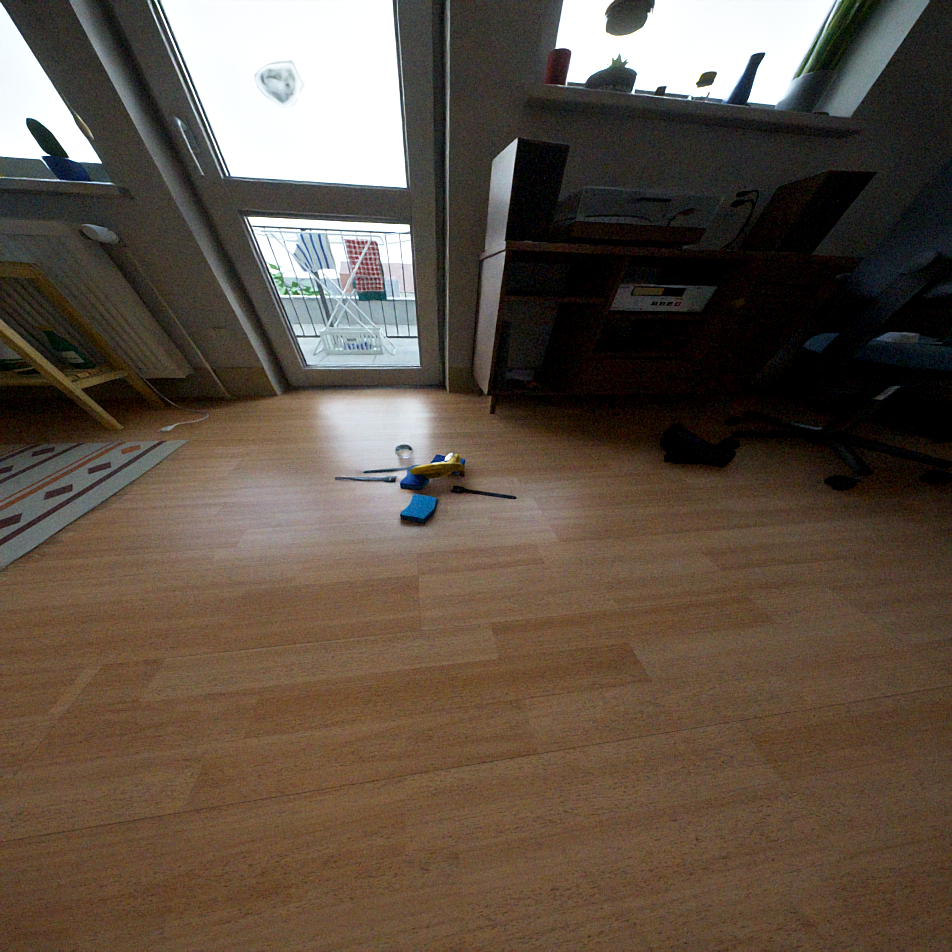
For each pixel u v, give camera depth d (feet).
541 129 2.914
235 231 3.521
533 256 3.075
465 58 2.546
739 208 3.520
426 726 1.217
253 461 3.021
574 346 3.877
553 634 1.556
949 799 1.070
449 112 2.767
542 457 3.229
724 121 2.942
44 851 0.930
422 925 0.836
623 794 1.063
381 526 2.235
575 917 0.852
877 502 2.642
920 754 1.175
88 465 2.863
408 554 2.005
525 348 4.724
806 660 1.472
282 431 3.661
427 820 1.001
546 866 0.926
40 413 3.987
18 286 3.162
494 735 1.197
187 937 0.813
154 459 2.990
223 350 4.233
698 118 2.903
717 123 2.979
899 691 1.364
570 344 3.970
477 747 1.164
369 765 1.114
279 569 1.876
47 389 4.357
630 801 1.049
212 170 3.125
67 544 2.015
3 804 1.011
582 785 1.081
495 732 1.205
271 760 1.120
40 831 0.963
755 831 0.996
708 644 1.529
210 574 1.832
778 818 1.022
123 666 1.383
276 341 4.564
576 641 1.528
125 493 2.505
